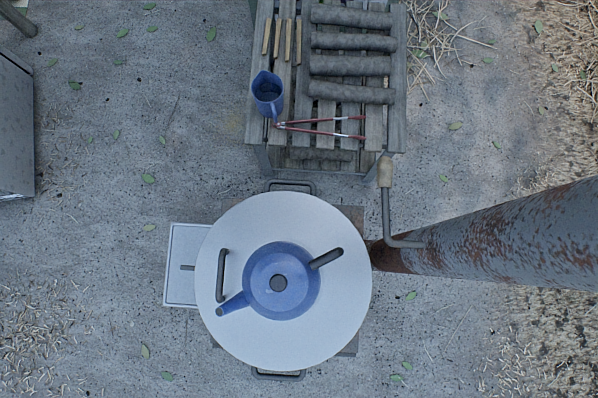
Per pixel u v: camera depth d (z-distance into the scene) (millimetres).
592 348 1610
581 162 1739
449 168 1738
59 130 1779
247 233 686
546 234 266
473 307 1642
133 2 1880
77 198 1728
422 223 1700
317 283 603
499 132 1762
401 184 1727
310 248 676
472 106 1783
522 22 1849
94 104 1796
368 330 1634
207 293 677
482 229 369
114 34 1853
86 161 1754
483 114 1777
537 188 1722
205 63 1825
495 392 1589
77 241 1698
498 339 1622
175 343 1629
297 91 1219
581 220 232
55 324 1640
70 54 1838
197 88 1807
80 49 1842
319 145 1191
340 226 694
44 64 1831
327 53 1238
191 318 1646
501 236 328
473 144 1755
